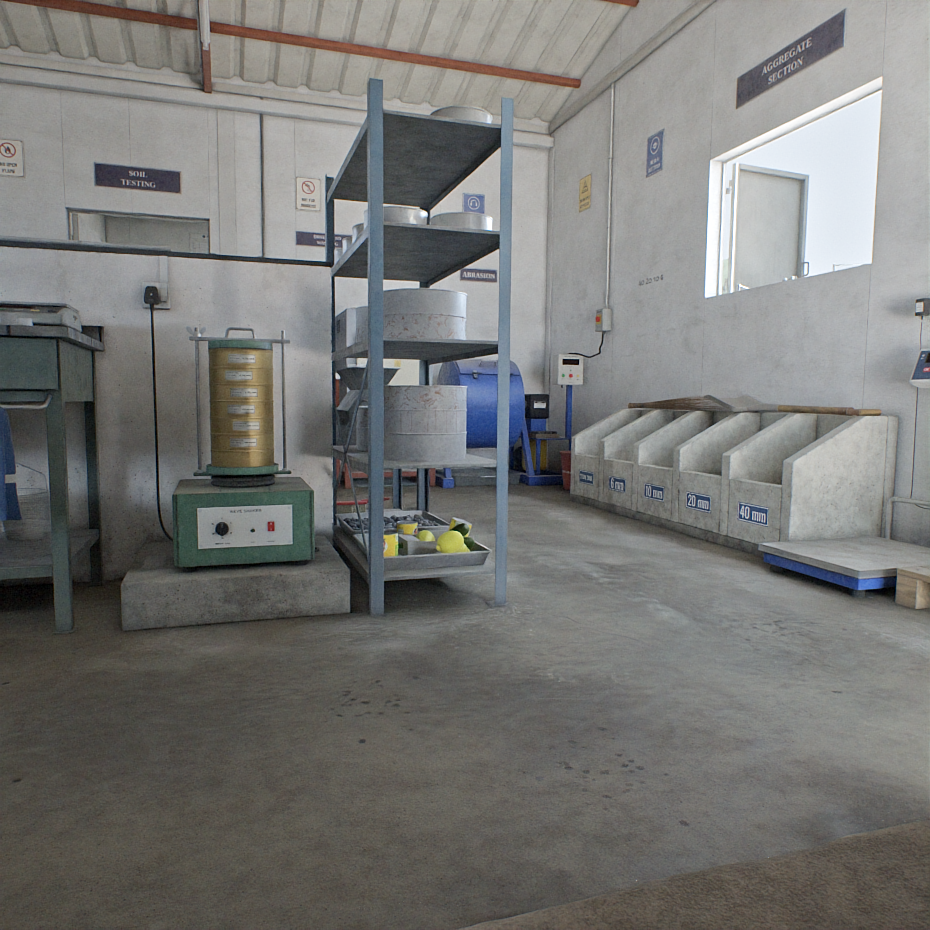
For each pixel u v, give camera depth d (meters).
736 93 4.119
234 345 2.314
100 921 0.945
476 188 6.296
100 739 1.447
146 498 2.713
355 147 2.401
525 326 6.548
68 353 2.163
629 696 1.680
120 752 1.394
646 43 4.979
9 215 5.266
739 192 4.425
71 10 4.803
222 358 2.323
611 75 5.370
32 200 5.301
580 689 1.719
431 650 1.977
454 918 0.956
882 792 1.275
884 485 3.184
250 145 5.714
